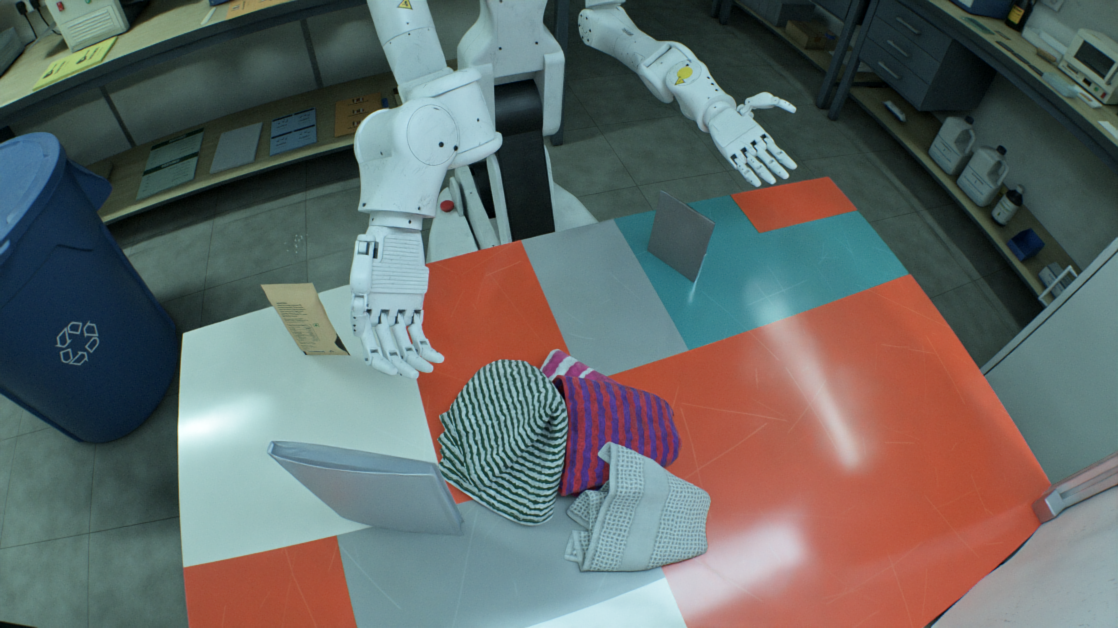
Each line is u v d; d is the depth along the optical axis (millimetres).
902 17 1885
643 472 618
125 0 1421
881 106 2382
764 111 2586
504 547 631
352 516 612
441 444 691
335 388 753
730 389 765
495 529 644
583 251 913
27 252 920
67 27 1277
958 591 568
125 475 1383
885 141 2527
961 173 2093
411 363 511
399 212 500
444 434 699
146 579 1204
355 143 514
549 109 1108
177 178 1915
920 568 594
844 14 2212
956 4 1746
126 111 2006
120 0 1432
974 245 2085
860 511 650
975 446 698
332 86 2297
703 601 590
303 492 659
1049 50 1543
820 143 2450
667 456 653
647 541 602
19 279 915
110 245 1309
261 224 2032
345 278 1867
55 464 1372
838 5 2225
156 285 1842
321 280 1861
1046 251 1815
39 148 1038
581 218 1518
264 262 1911
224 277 1867
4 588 1100
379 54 2344
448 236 1470
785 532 638
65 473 1359
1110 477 513
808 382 772
